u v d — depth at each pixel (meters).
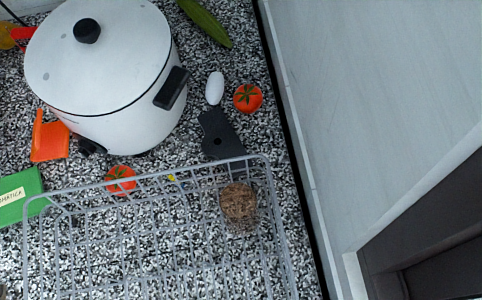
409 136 0.301
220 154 0.789
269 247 0.755
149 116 0.719
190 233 0.768
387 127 0.340
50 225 0.779
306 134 0.707
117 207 0.763
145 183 0.806
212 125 0.814
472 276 0.367
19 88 0.894
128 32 0.678
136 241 0.765
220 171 0.811
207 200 0.790
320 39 0.499
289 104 0.776
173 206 0.788
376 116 0.361
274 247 0.755
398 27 0.285
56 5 0.989
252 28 0.934
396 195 0.347
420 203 0.350
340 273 0.634
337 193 0.560
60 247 0.742
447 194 0.301
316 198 0.704
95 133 0.713
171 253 0.755
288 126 0.899
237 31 0.932
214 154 0.789
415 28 0.261
